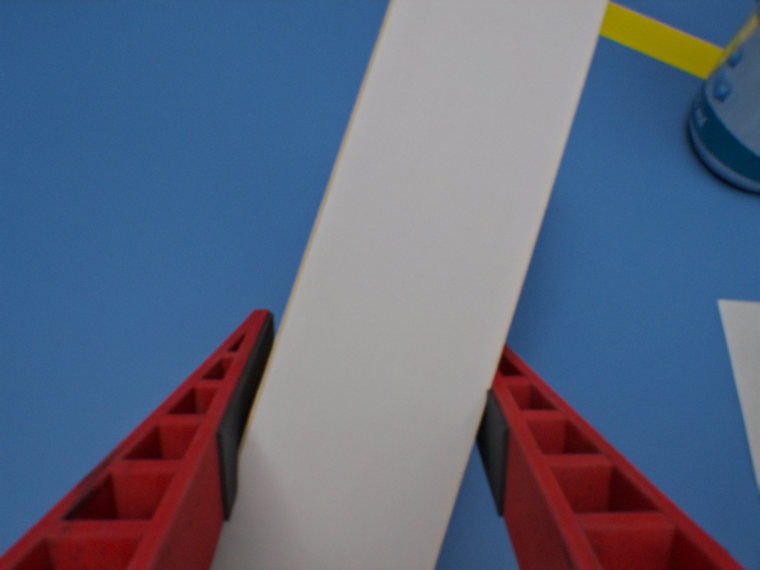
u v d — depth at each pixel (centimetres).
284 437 11.6
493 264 12.0
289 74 30.3
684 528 7.7
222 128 28.5
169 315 23.9
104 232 25.5
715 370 23.9
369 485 11.6
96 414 22.0
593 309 25.0
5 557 7.2
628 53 32.2
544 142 12.2
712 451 22.4
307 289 11.8
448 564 20.2
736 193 28.2
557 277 25.6
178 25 31.6
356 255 11.9
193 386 11.8
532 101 12.3
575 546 7.4
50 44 30.5
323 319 11.8
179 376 22.8
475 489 21.4
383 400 11.7
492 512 21.1
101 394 22.3
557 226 26.8
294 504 11.5
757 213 27.7
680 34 33.1
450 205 12.0
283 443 11.6
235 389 11.8
